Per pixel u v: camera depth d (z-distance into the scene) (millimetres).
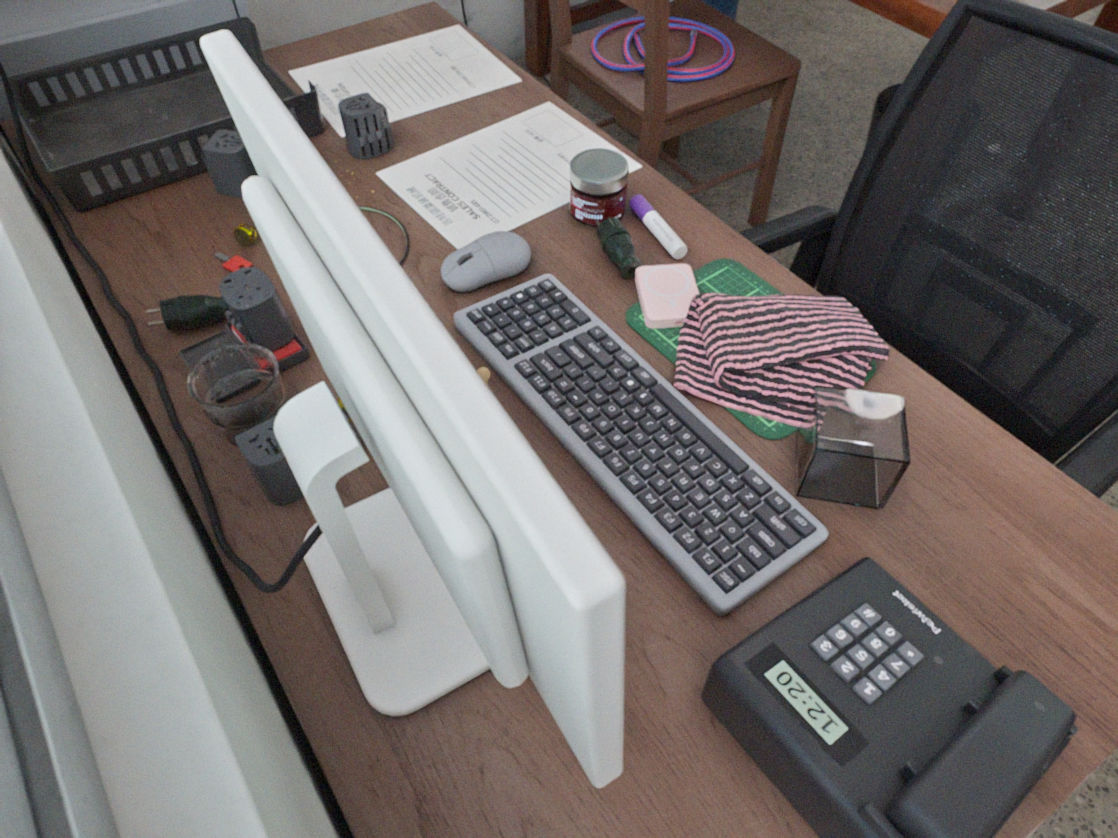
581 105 2593
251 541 720
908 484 759
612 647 321
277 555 711
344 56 1272
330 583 681
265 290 808
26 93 1118
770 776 586
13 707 335
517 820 577
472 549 359
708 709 626
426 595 673
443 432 366
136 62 1169
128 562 427
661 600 684
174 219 1012
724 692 580
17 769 313
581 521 297
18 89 1110
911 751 554
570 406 788
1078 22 974
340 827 627
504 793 588
